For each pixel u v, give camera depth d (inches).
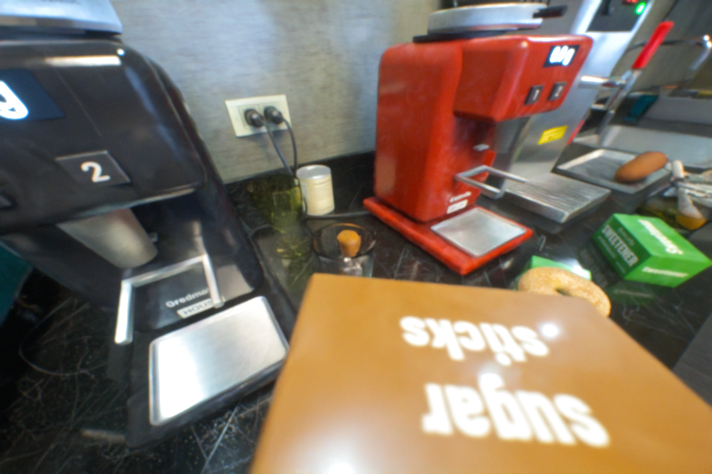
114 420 10.61
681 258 14.05
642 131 42.89
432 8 21.72
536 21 11.00
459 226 18.61
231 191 21.86
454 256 16.17
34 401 11.30
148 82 4.86
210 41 15.95
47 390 11.66
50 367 12.54
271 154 22.47
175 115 5.56
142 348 11.64
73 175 4.95
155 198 6.17
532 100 11.21
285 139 22.27
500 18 10.51
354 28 19.63
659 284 15.54
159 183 5.92
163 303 10.73
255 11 16.15
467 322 1.97
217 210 9.53
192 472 9.21
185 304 11.37
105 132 4.91
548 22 16.14
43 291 16.71
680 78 64.33
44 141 4.57
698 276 16.06
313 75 20.21
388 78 14.83
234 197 22.34
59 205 5.24
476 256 15.75
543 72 10.62
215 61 16.67
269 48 17.70
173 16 14.52
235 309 12.96
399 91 14.54
